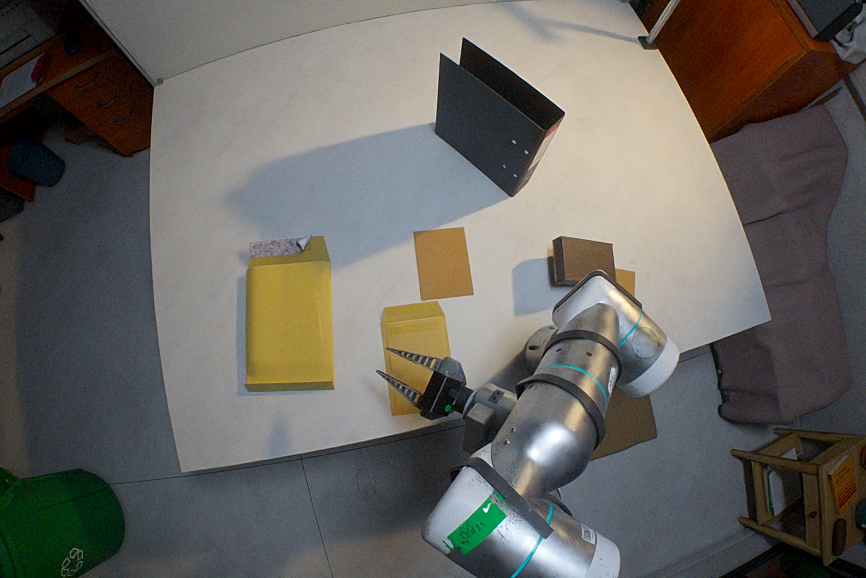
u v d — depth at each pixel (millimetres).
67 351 1669
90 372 1654
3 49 1021
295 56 1108
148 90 1425
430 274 992
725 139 1327
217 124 1070
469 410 647
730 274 1000
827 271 1179
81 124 1741
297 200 1028
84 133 1799
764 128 1219
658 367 541
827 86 984
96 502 1403
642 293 990
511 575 297
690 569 1429
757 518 1402
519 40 1119
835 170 1089
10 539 875
